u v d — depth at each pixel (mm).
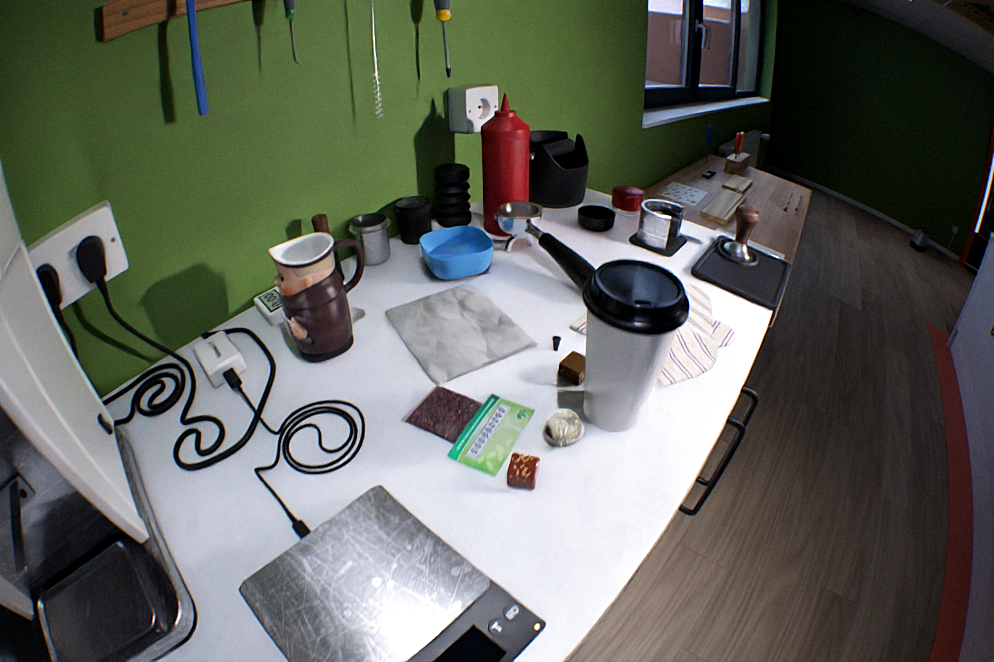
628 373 361
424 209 710
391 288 633
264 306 571
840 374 1698
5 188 180
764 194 1563
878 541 986
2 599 123
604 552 317
